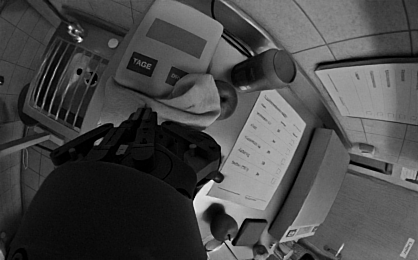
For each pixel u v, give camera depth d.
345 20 0.129
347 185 1.065
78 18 0.353
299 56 0.267
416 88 0.104
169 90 0.168
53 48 0.334
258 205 0.387
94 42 0.421
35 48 0.427
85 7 0.292
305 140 0.434
